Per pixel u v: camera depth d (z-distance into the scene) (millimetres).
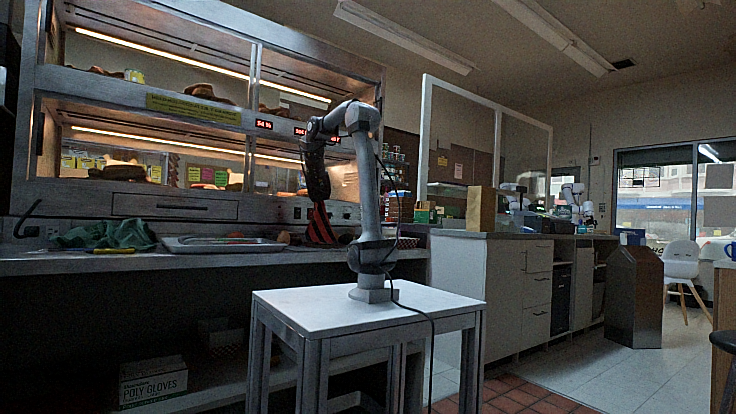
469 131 6719
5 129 985
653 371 2527
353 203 1645
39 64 973
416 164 5860
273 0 3943
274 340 1321
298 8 4071
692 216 5064
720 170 4883
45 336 1089
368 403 1585
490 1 3759
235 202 1288
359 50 5022
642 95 5584
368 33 4544
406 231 2874
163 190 1157
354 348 615
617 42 4446
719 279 1617
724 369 1588
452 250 2482
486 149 7065
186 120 1199
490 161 7156
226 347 1222
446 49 4837
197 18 1212
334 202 1581
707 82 4977
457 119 6494
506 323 2416
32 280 1070
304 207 1462
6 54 931
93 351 1162
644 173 5482
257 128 1336
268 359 805
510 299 2442
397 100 5579
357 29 4461
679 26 4033
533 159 6969
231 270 1430
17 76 1047
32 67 955
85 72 1034
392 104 5516
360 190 844
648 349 2994
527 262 2575
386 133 5450
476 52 4901
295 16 4240
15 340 1049
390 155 4694
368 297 758
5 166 1003
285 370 1141
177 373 946
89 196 1033
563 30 4152
